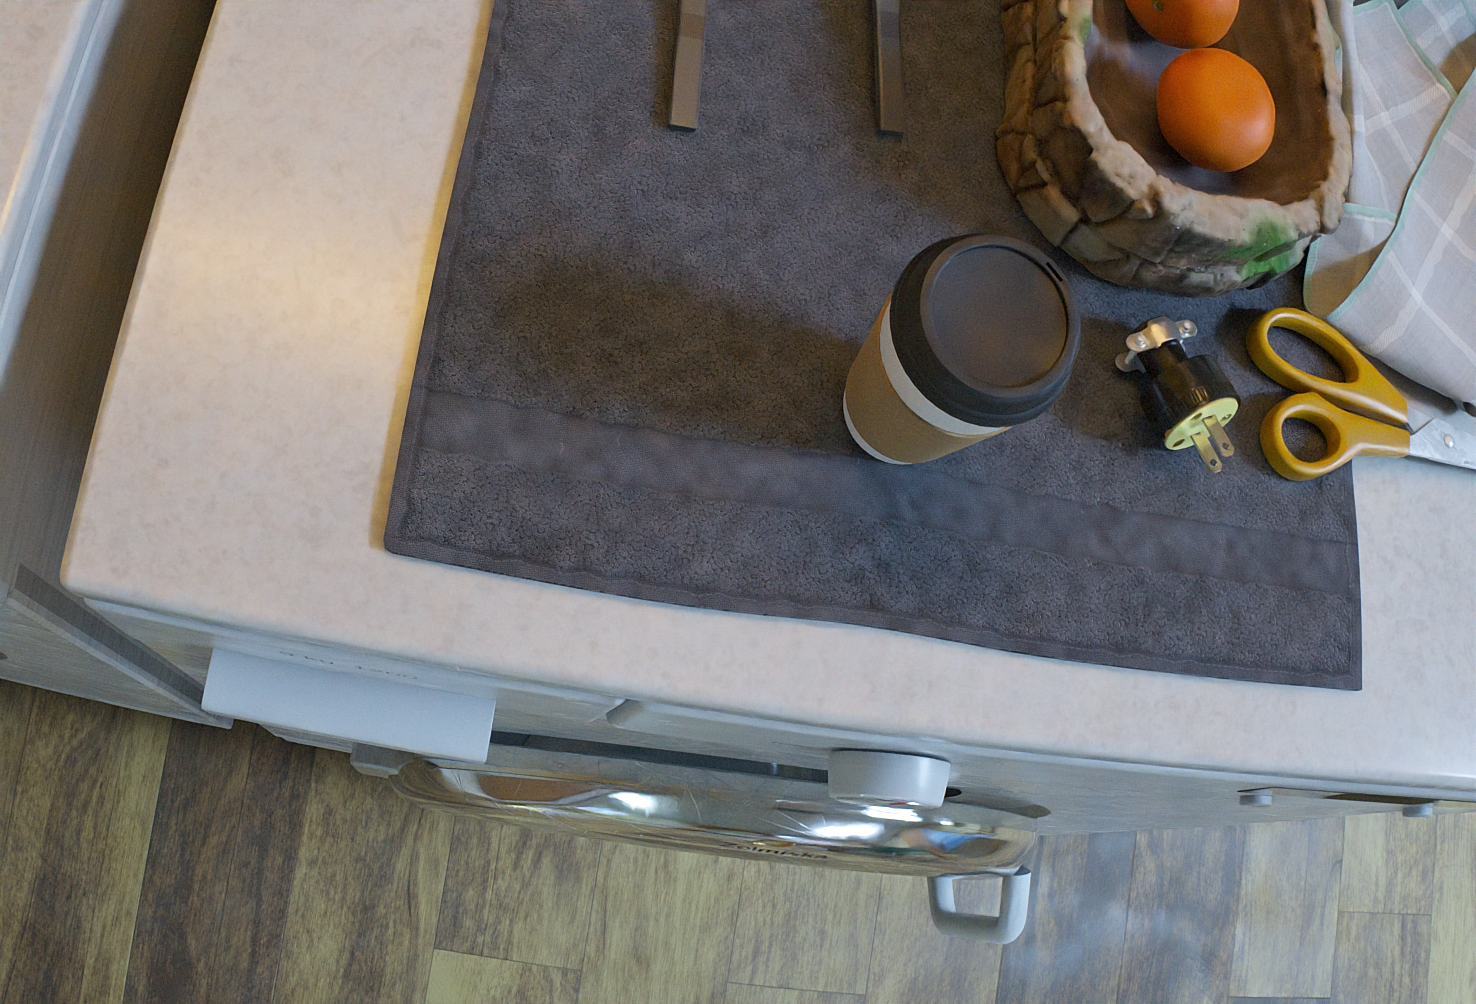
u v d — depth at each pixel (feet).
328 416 1.697
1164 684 1.693
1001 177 1.884
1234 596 1.726
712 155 1.846
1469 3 2.145
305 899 4.416
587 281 1.771
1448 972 4.655
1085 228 1.776
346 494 1.669
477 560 1.646
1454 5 2.102
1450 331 1.832
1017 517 1.730
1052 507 1.739
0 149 1.764
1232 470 1.783
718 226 1.814
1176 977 4.579
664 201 1.817
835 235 1.828
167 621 1.687
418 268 1.769
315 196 1.786
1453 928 4.715
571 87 1.857
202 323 1.718
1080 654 1.681
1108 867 4.695
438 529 1.653
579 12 1.897
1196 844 4.748
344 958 4.367
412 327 1.744
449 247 1.767
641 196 1.816
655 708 1.711
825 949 4.523
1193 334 1.763
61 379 2.073
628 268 1.782
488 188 1.798
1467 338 1.833
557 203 1.801
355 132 1.820
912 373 1.434
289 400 1.698
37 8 1.836
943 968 4.533
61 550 2.218
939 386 1.417
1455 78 2.067
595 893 4.519
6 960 4.229
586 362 1.737
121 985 4.252
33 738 4.481
